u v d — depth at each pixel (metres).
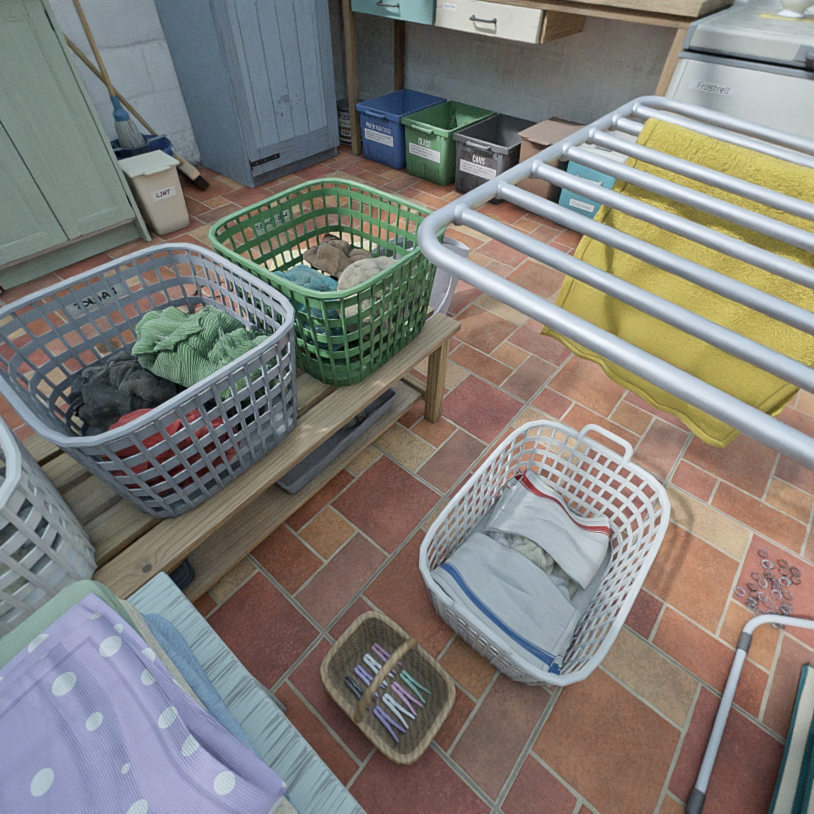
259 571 1.082
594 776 0.840
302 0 2.175
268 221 1.046
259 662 0.954
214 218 2.249
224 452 0.764
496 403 1.458
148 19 2.156
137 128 2.148
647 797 0.822
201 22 2.005
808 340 0.532
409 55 2.728
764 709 0.916
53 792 0.249
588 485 1.259
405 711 0.887
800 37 1.271
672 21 1.548
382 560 1.105
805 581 1.091
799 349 0.544
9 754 0.260
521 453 1.145
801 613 1.042
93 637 0.301
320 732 0.876
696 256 0.567
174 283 0.920
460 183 2.451
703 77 1.442
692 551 1.137
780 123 1.388
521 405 1.455
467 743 0.869
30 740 0.264
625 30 2.011
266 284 0.789
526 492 1.171
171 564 0.738
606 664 0.964
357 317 0.851
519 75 2.396
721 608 1.046
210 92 2.245
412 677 0.927
